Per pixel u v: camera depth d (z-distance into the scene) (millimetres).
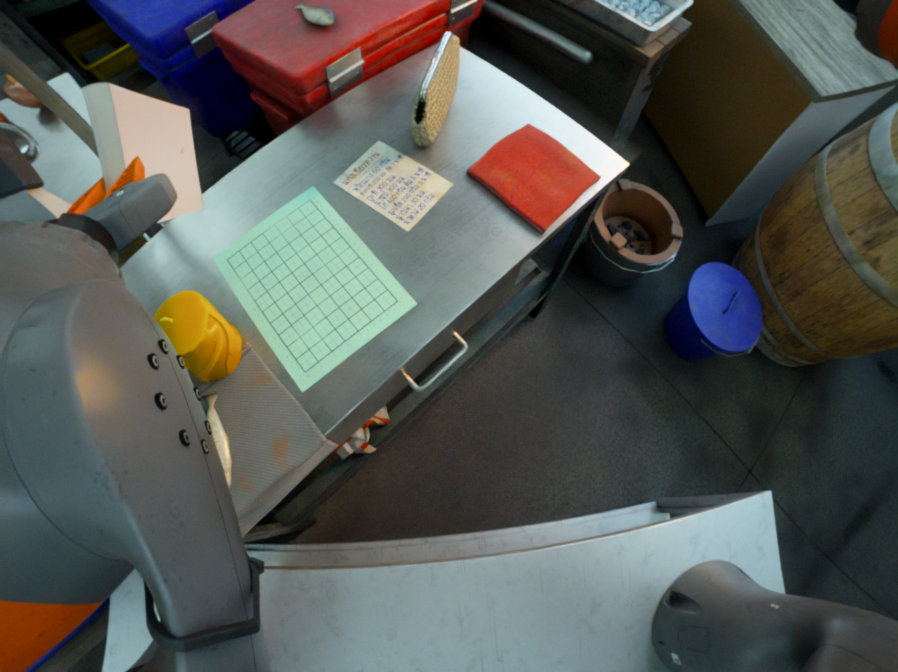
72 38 1788
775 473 1432
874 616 437
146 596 124
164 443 124
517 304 1348
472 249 769
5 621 98
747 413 1504
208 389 681
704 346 1380
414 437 1459
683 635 634
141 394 121
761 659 504
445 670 686
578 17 959
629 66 990
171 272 744
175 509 119
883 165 883
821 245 1063
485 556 765
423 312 732
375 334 716
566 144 850
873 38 275
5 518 90
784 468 1437
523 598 733
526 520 1385
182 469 128
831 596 1286
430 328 724
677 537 767
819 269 1091
